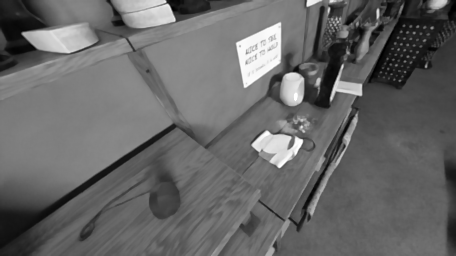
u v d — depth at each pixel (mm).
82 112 246
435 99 1697
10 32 252
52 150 235
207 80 411
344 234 941
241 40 449
